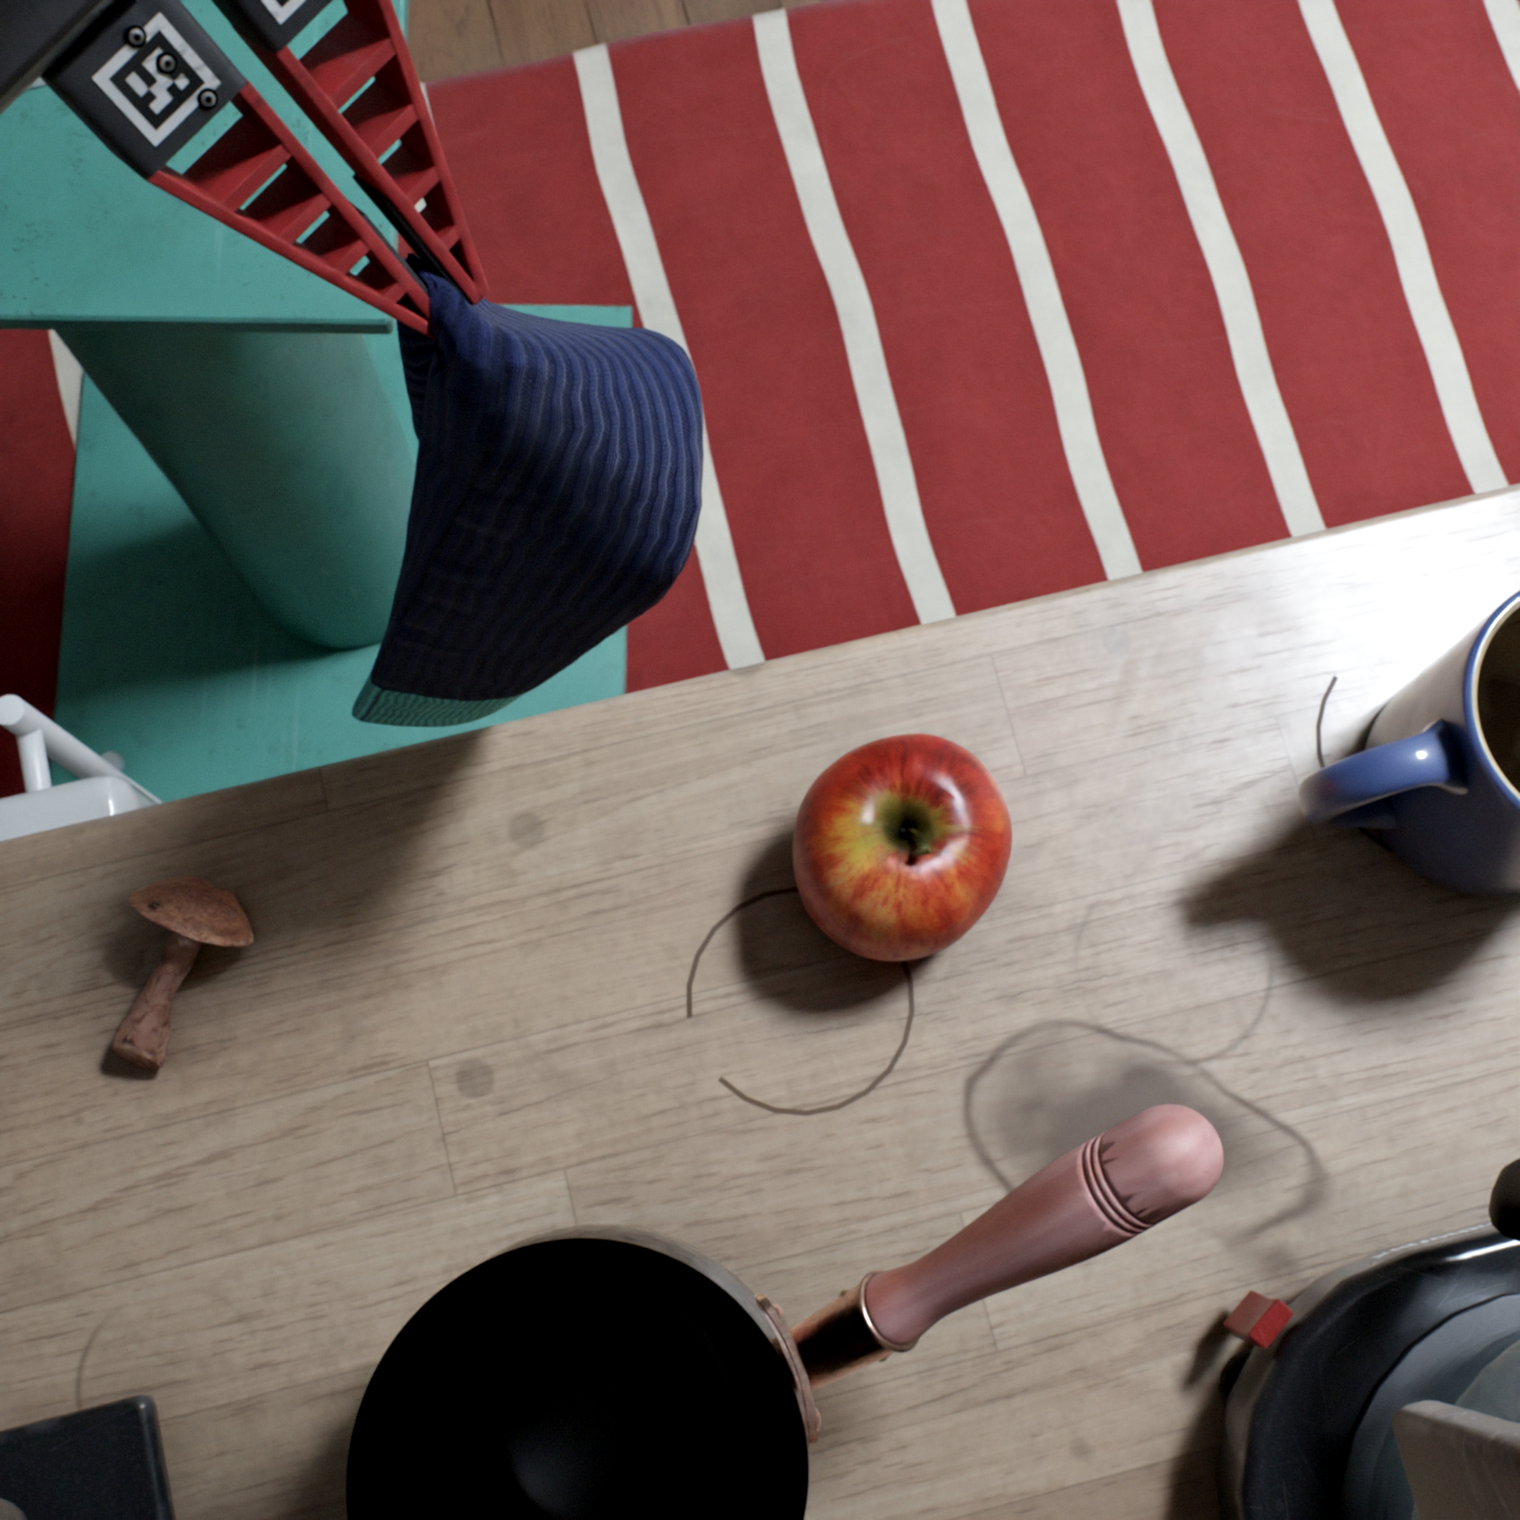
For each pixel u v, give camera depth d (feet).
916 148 5.440
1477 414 5.300
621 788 1.996
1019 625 2.048
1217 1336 1.887
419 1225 1.891
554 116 5.434
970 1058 1.942
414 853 1.975
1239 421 5.278
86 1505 1.776
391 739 4.971
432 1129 1.912
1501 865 1.833
